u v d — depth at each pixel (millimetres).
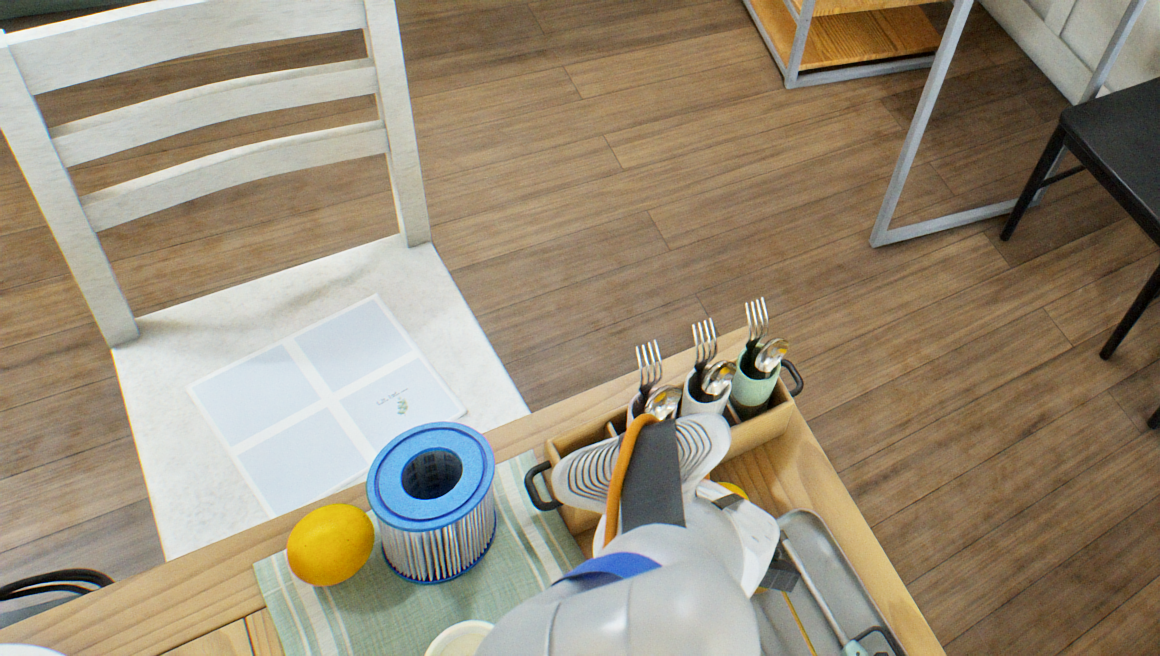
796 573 641
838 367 2176
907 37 2923
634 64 2618
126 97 2118
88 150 1187
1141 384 2385
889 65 2873
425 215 1559
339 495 1042
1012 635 1890
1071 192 2769
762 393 1156
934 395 2199
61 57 1112
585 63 2569
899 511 1992
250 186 2062
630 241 2241
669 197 2356
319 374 1405
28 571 1519
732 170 2469
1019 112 2938
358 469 1335
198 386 1347
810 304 2267
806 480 1202
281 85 1300
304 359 1412
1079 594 1984
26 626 895
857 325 2265
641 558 440
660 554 446
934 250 2483
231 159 1318
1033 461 2158
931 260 2458
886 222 2371
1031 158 2817
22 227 1869
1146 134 2316
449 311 1525
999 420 2203
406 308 1508
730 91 2653
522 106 2414
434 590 1008
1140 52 2786
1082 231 2678
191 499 1255
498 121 2362
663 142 2466
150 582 944
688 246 2278
